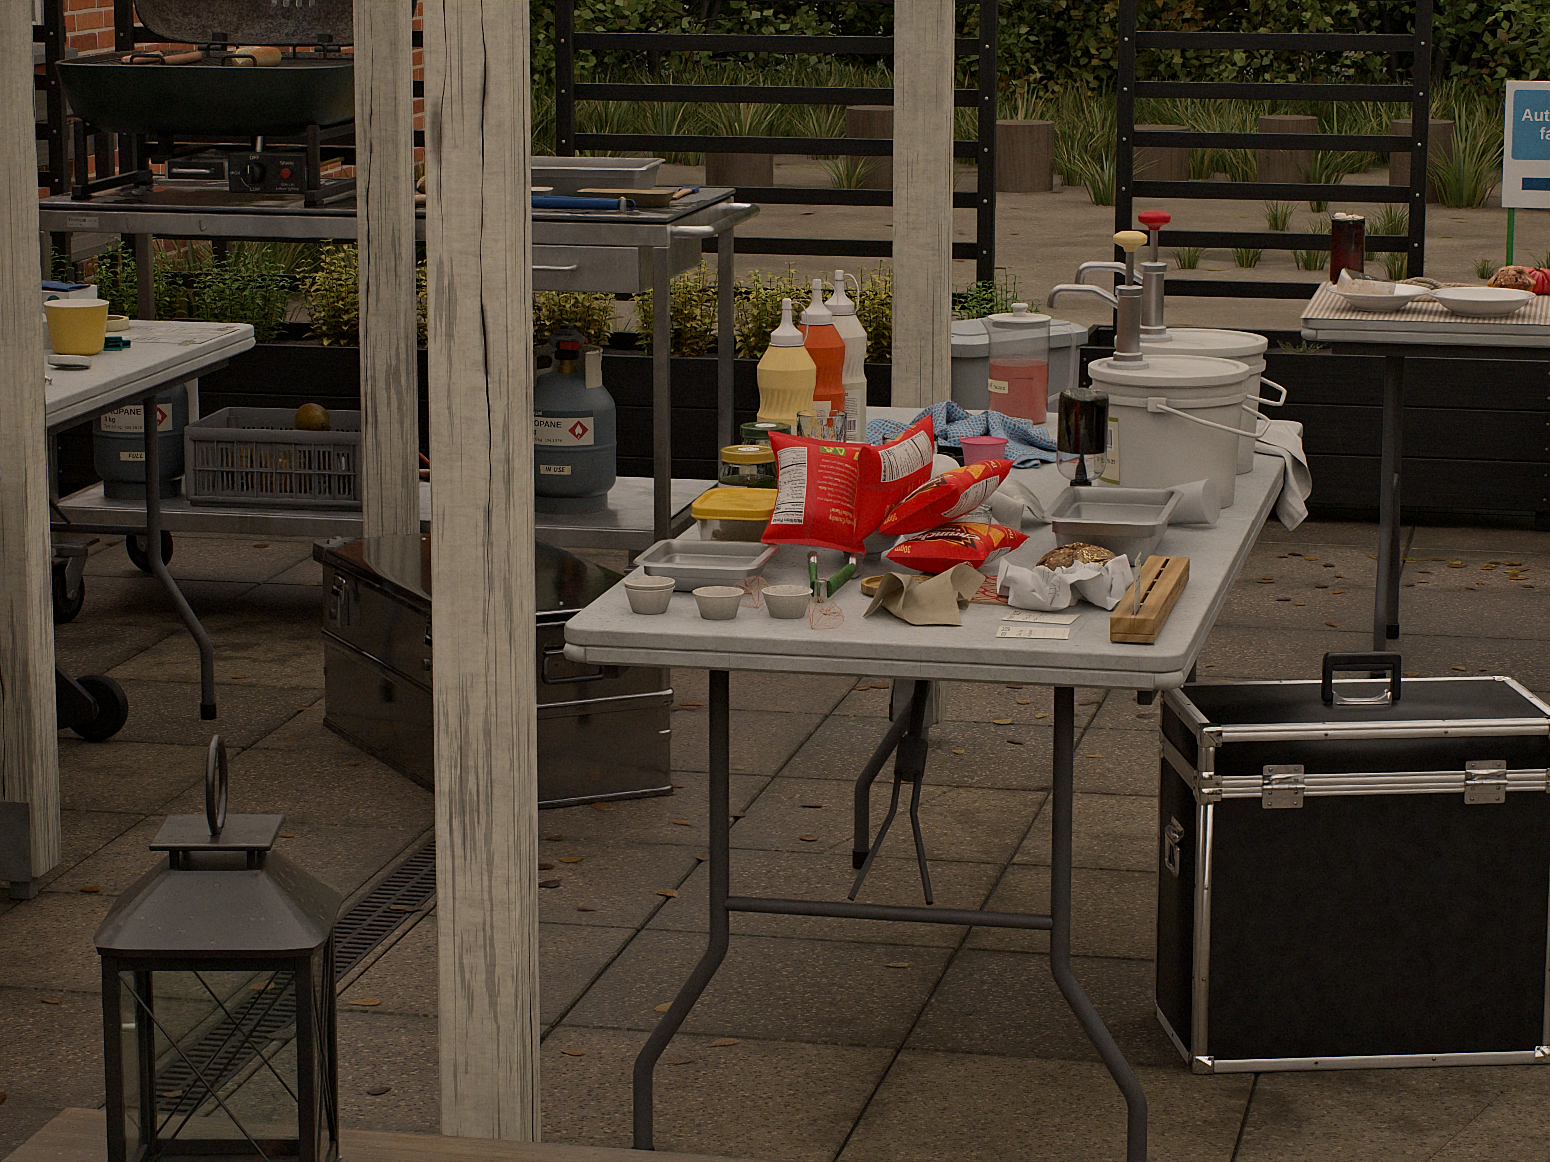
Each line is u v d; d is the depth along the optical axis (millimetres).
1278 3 20359
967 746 7214
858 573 4949
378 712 7090
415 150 16218
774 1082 5296
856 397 5823
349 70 8079
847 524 4974
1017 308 6196
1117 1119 5148
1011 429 5894
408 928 6032
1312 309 7666
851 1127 5124
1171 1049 5441
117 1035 2596
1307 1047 5339
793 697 7609
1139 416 5400
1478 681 5526
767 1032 5513
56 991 5707
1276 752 5252
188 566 8926
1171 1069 5354
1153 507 5232
